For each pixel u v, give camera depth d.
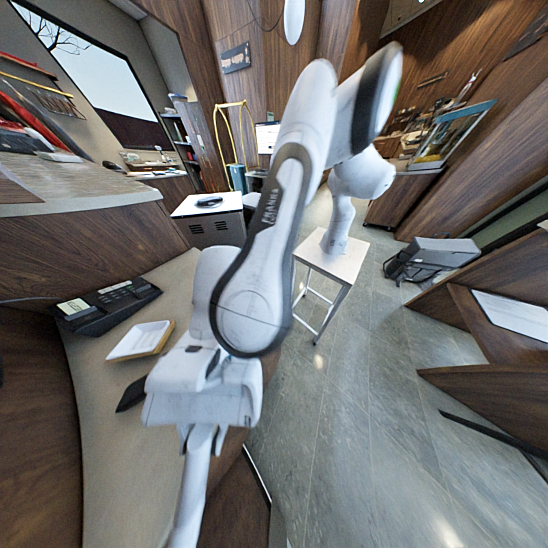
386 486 0.803
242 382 0.201
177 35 2.386
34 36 2.795
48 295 0.538
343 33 3.114
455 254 1.375
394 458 0.852
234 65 2.571
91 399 0.384
